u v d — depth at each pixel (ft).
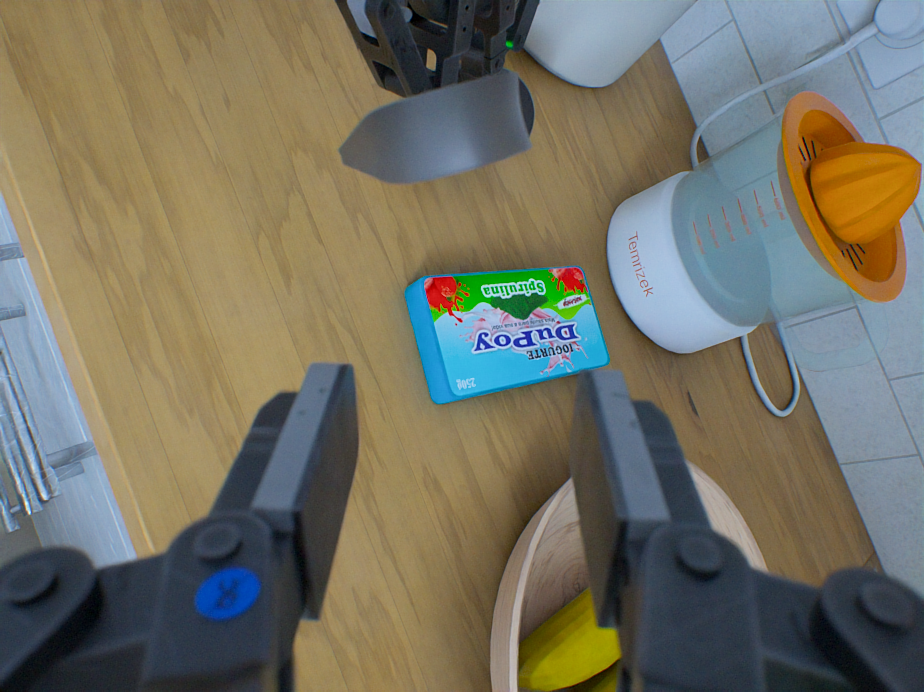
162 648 0.215
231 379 1.101
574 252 1.710
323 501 0.312
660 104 2.170
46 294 1.027
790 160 1.336
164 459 1.009
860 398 2.117
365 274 1.314
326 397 0.341
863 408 2.118
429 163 0.391
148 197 1.102
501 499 1.361
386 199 1.395
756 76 2.090
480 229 1.534
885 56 1.806
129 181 1.090
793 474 2.041
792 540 1.942
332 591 1.105
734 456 1.884
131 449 0.986
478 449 1.361
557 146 1.788
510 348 1.405
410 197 1.436
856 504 2.215
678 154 2.152
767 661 0.237
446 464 1.306
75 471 1.615
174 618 0.225
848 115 1.934
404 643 1.155
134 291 1.049
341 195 1.331
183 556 0.248
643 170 2.005
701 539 0.254
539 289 1.506
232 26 1.287
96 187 1.057
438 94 0.373
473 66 1.118
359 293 1.294
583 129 1.880
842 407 2.165
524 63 1.801
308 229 1.265
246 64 1.282
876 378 2.067
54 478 1.237
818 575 1.972
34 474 1.219
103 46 1.126
